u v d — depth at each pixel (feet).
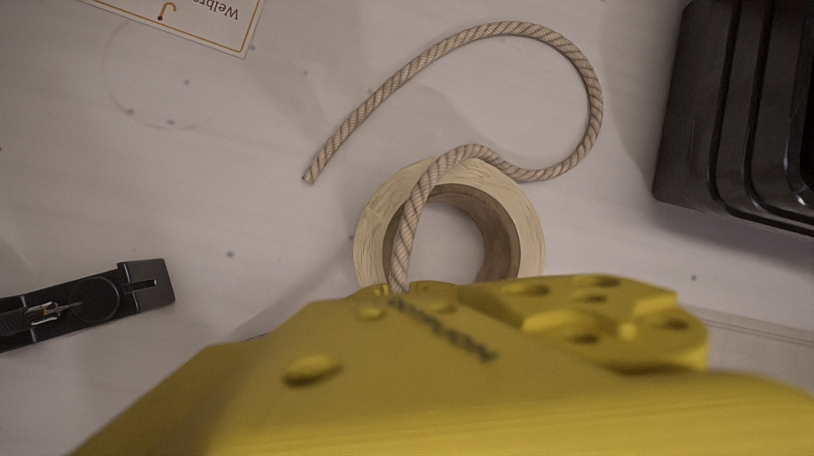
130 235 0.506
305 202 0.544
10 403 0.476
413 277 0.564
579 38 0.626
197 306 0.515
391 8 0.577
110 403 0.493
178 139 0.520
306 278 0.540
